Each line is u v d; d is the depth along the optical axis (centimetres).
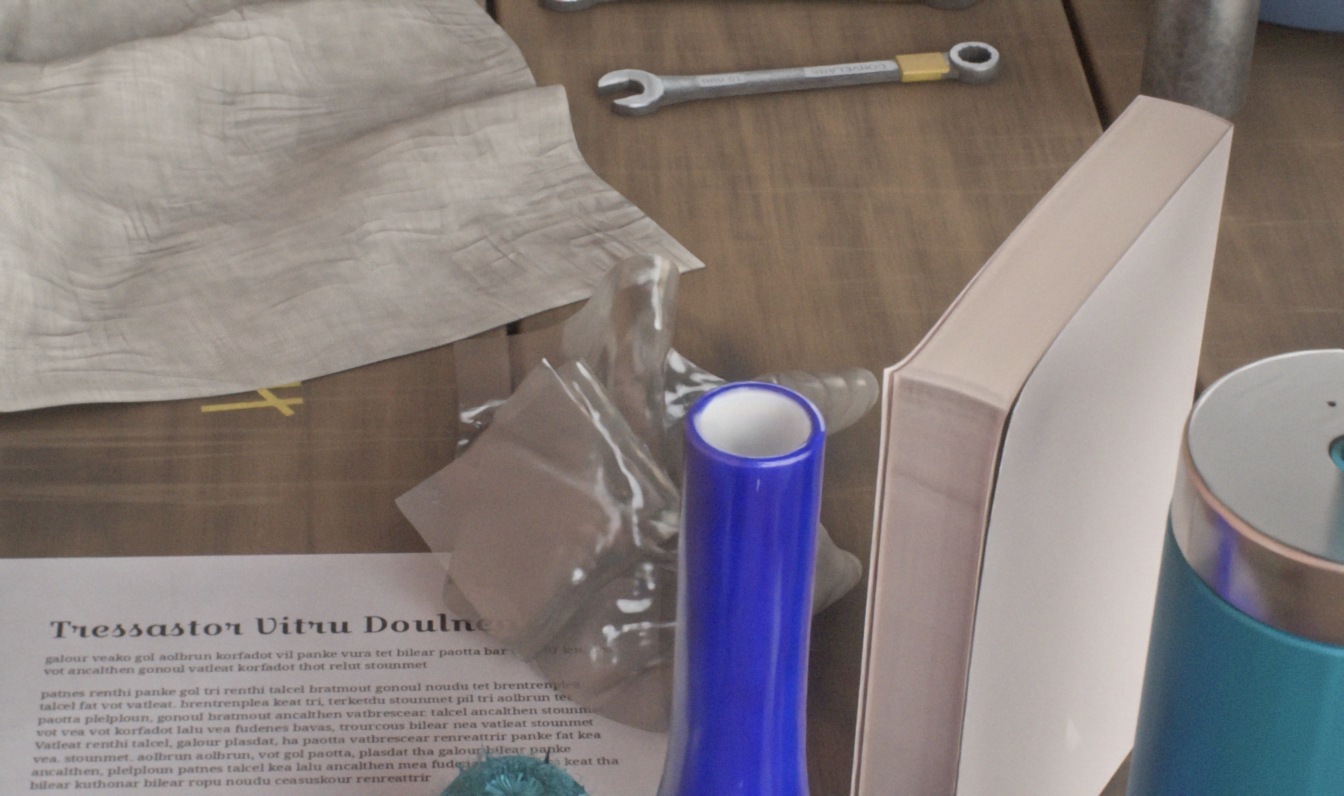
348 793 89.4
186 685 92.4
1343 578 65.6
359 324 104.8
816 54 119.4
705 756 70.0
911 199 112.5
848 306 107.6
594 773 90.3
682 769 70.6
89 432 101.1
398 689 92.6
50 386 102.2
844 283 108.6
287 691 92.4
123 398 102.1
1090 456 79.5
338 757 90.5
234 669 93.0
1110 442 80.7
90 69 110.8
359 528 98.1
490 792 83.1
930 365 73.2
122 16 119.3
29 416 101.6
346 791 89.4
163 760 90.1
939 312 107.5
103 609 94.8
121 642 93.7
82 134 110.1
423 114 112.0
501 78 117.2
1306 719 67.7
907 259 109.8
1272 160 115.2
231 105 113.4
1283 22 119.2
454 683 92.9
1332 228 112.1
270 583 95.9
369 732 91.3
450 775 90.1
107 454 100.3
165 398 102.4
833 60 119.2
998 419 72.3
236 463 100.2
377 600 95.5
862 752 79.3
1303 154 115.5
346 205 108.4
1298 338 107.1
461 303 106.7
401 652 93.8
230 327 104.3
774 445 68.0
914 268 109.4
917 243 110.5
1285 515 66.7
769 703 69.1
